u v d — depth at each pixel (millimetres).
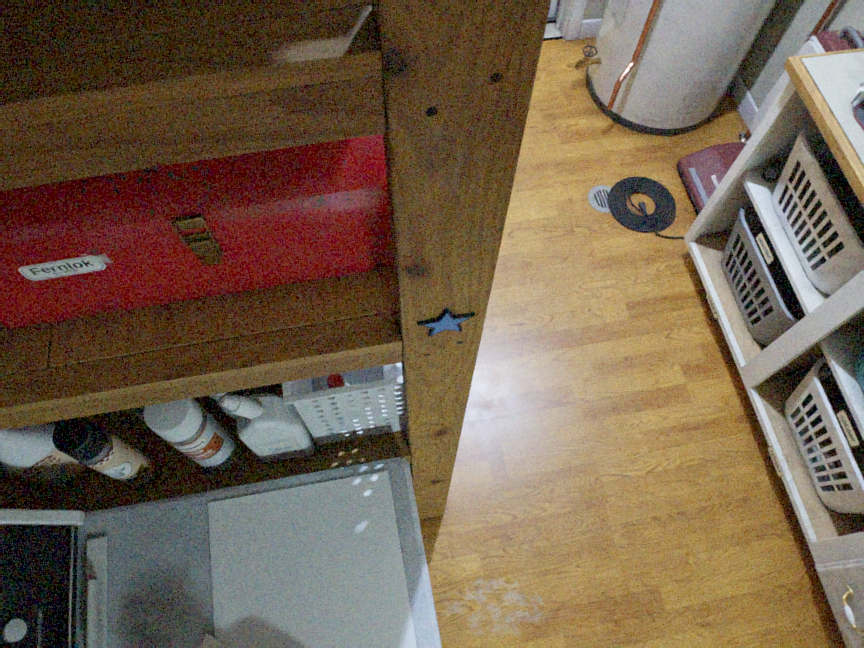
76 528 1000
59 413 680
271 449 1056
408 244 501
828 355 1625
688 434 2018
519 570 1844
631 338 2156
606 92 2494
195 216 557
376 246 662
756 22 2085
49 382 650
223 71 322
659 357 2128
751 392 1950
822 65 1469
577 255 2290
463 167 426
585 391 2075
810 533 1773
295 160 556
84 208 543
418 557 994
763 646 1762
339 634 944
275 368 674
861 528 1779
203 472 1131
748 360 1992
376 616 955
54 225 543
